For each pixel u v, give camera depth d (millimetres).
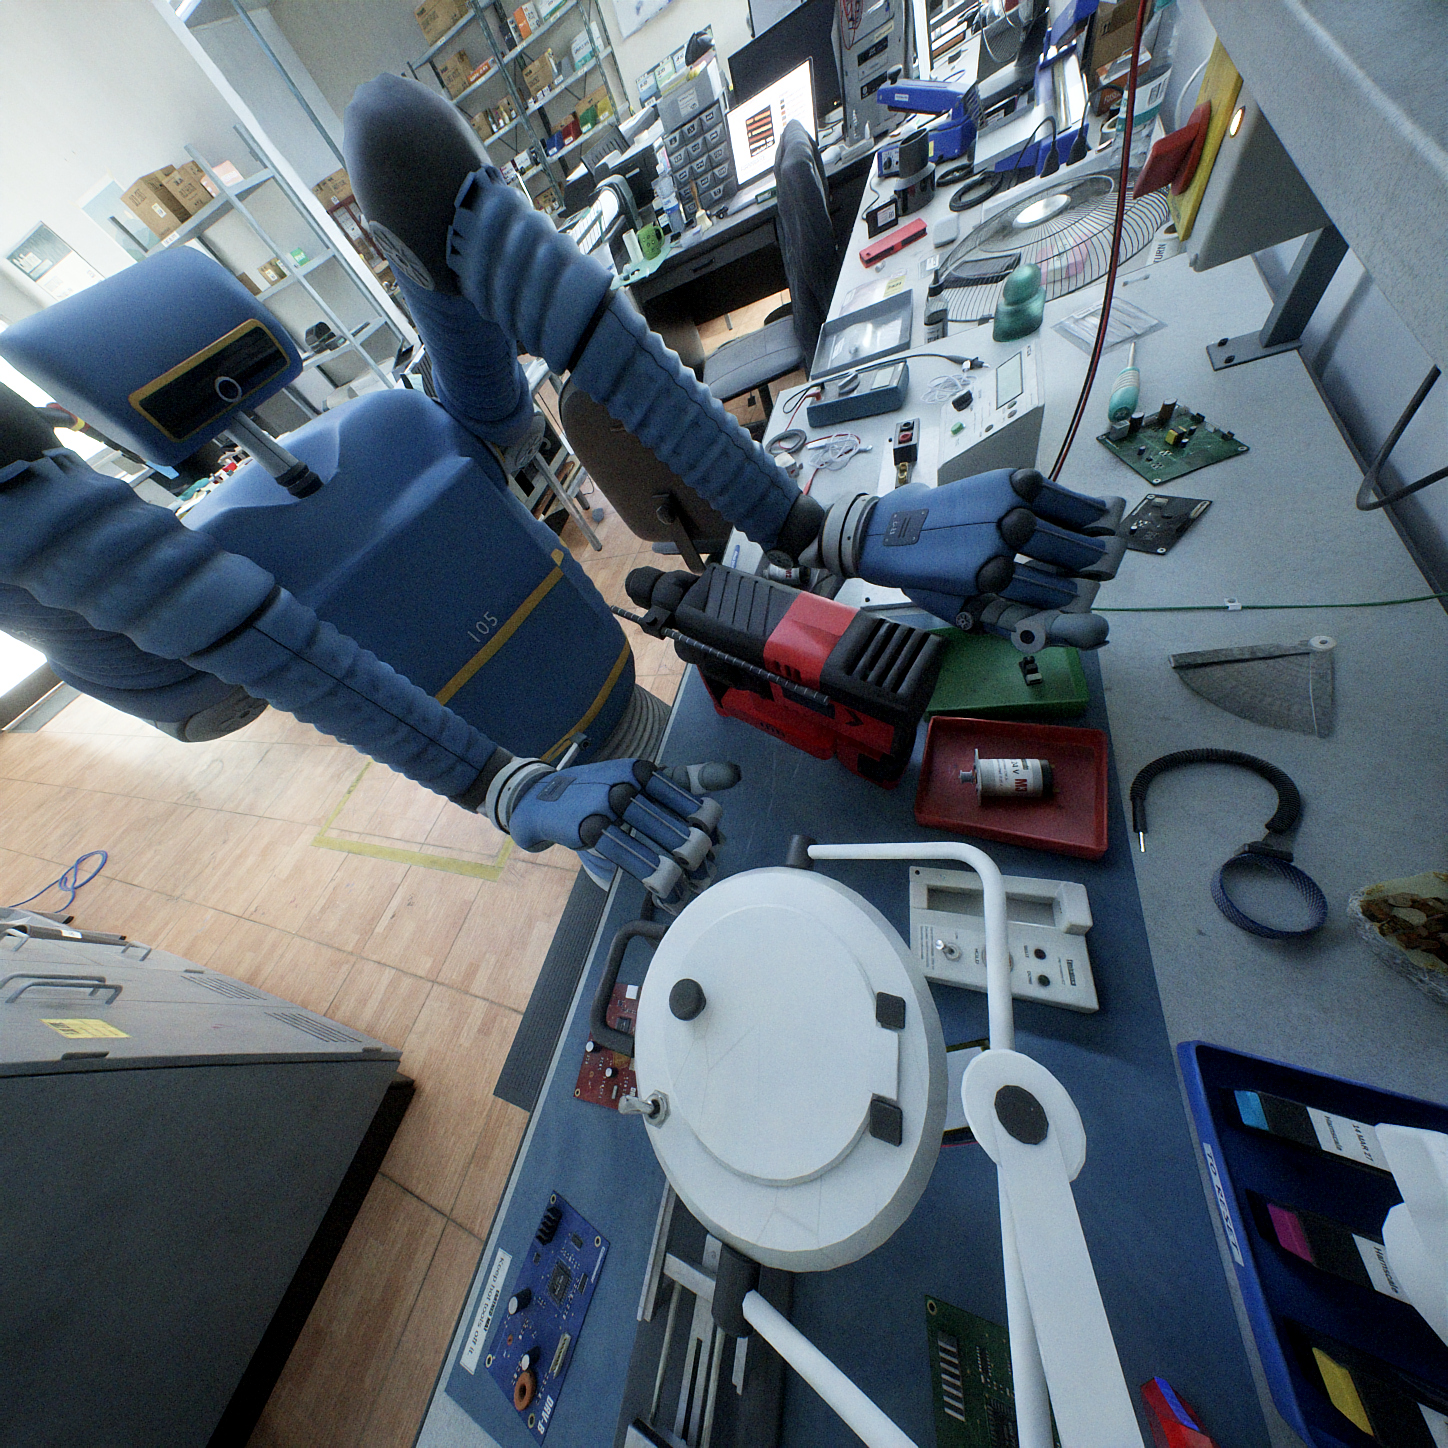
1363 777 417
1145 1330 320
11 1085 862
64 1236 920
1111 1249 337
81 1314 946
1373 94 186
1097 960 409
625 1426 368
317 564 682
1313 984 367
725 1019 251
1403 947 350
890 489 809
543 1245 437
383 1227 1273
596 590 1003
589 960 572
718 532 1434
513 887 1680
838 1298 367
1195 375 709
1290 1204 308
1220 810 435
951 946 414
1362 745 428
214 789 2813
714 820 470
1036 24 1608
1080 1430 114
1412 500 547
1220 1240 327
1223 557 555
